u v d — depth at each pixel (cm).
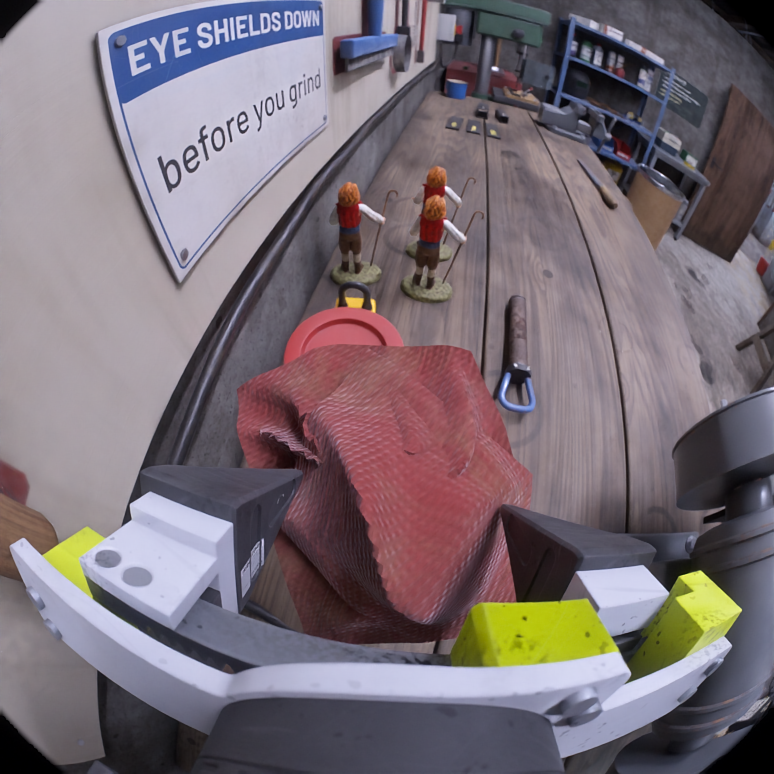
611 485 33.2
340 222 39.6
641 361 42.4
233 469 9.5
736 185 156.8
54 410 9.8
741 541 12.3
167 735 14.3
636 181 168.9
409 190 61.7
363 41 25.5
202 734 16.7
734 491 17.1
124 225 11.9
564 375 40.8
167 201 13.9
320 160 32.5
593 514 31.6
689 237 238.2
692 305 183.4
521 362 38.3
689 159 171.5
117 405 14.2
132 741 8.7
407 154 71.6
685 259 216.4
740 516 14.1
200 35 9.2
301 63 20.0
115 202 10.8
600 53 132.4
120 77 6.7
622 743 13.3
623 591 5.0
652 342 44.5
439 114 93.2
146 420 16.8
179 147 13.0
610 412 38.1
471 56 189.4
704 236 227.5
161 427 20.9
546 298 47.6
